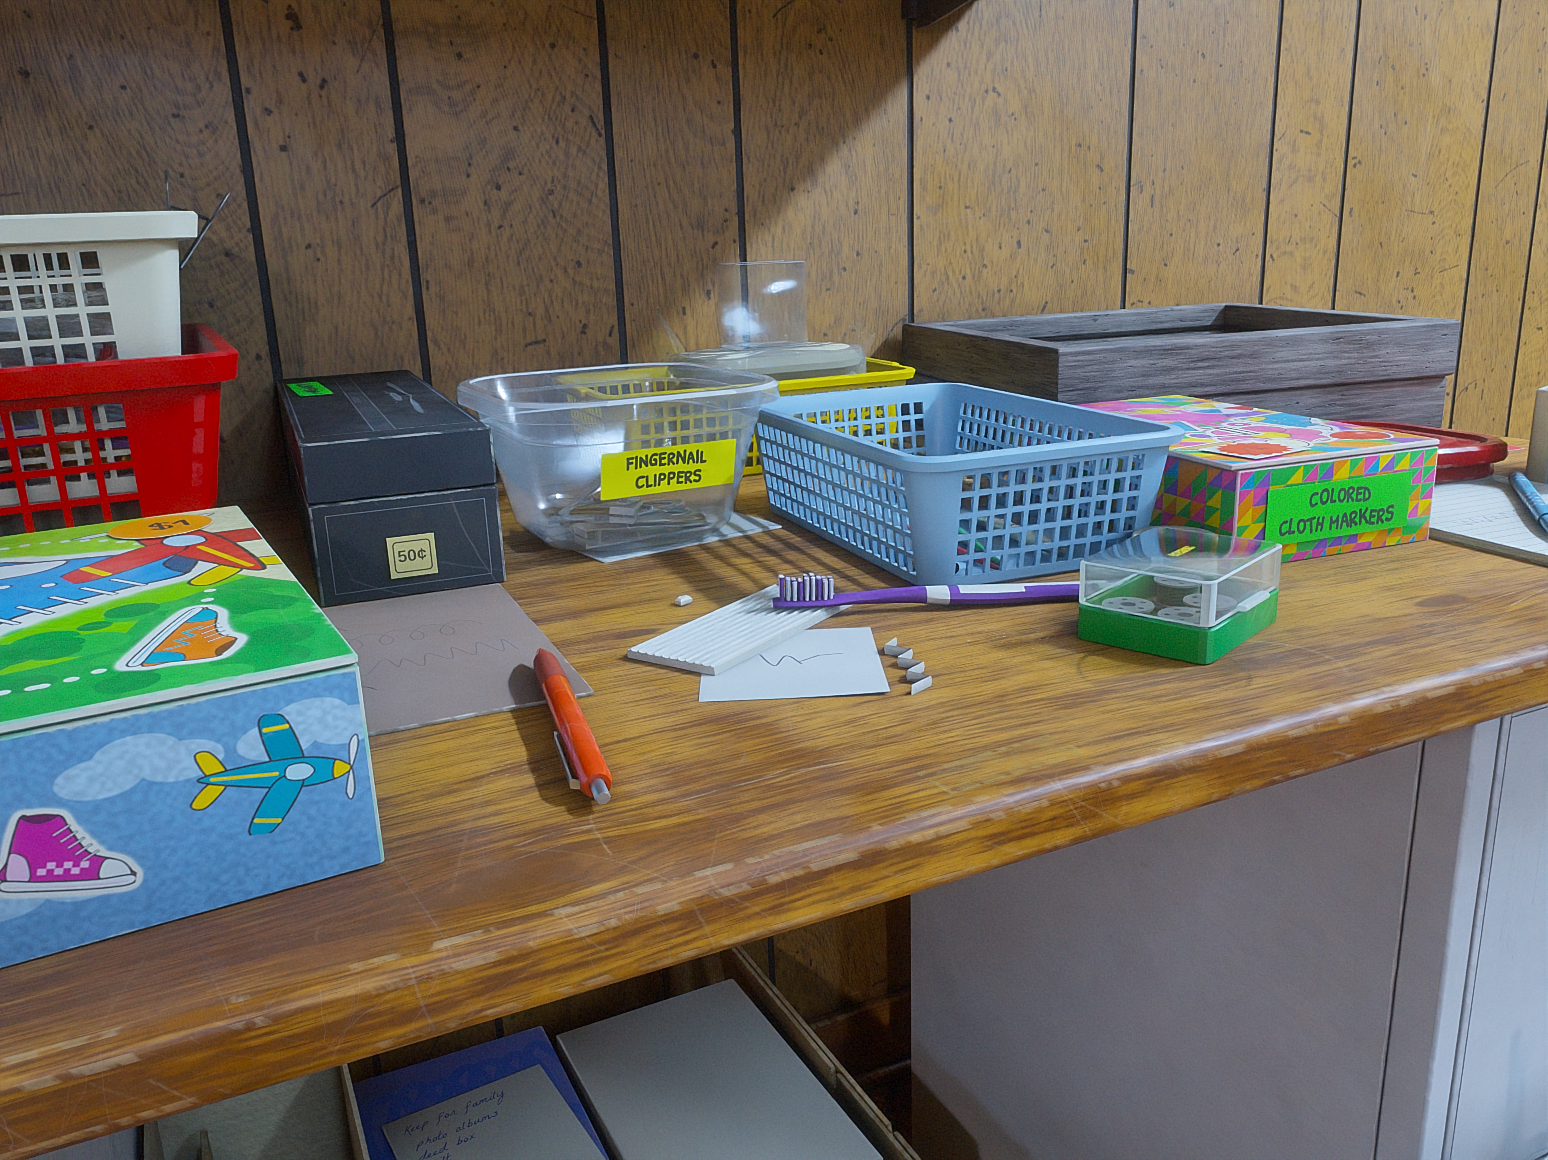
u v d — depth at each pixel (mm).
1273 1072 671
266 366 841
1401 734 442
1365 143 1232
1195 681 453
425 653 510
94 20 754
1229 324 1099
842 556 640
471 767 403
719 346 982
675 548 668
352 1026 293
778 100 956
